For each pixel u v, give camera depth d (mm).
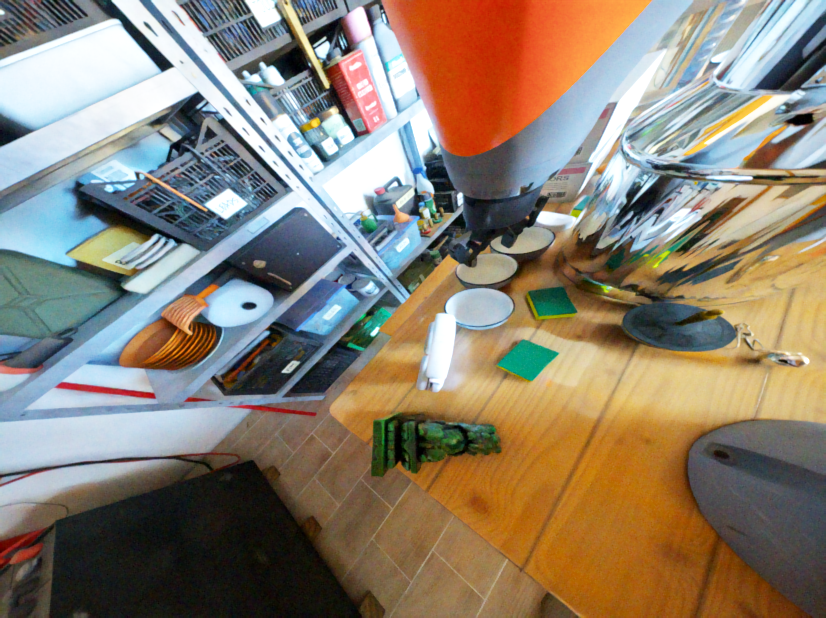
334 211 690
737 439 219
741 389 253
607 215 254
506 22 75
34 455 730
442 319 297
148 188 411
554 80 93
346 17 497
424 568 732
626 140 212
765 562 177
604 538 224
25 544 762
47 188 492
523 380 332
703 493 213
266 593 631
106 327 452
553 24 75
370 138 655
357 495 915
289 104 534
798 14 124
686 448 241
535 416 302
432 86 108
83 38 298
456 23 80
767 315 283
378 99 624
